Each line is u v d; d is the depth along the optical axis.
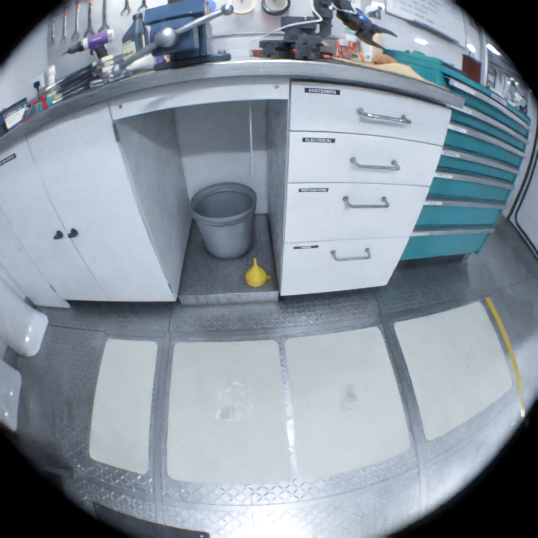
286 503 0.486
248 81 0.462
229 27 0.724
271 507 0.477
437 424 0.605
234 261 1.149
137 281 0.893
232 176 1.232
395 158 0.600
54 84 0.443
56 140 0.481
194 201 1.096
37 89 0.685
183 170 1.185
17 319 0.810
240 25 0.720
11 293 0.821
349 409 0.723
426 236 0.983
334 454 0.608
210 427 0.696
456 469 0.416
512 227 1.441
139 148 0.661
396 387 0.756
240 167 1.200
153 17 0.254
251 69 0.408
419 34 0.683
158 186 0.841
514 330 0.798
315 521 0.418
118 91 0.402
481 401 0.605
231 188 1.190
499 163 0.662
